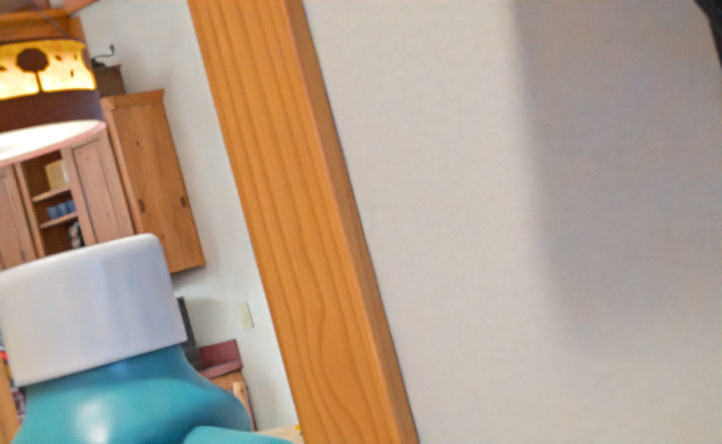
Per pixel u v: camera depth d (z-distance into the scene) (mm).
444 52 1085
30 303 521
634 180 1006
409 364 1150
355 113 1144
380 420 1148
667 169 990
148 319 526
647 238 1007
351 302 1148
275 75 1160
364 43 1129
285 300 1190
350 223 1148
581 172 1030
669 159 988
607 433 1050
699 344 995
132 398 517
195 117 8011
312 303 1173
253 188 1192
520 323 1081
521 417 1093
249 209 1199
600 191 1023
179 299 8062
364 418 1158
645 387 1025
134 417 512
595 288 1038
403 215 1131
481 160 1080
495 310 1093
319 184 1149
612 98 1007
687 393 1006
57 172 8447
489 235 1086
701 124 970
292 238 1175
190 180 8108
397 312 1149
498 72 1059
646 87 990
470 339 1111
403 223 1132
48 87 5303
